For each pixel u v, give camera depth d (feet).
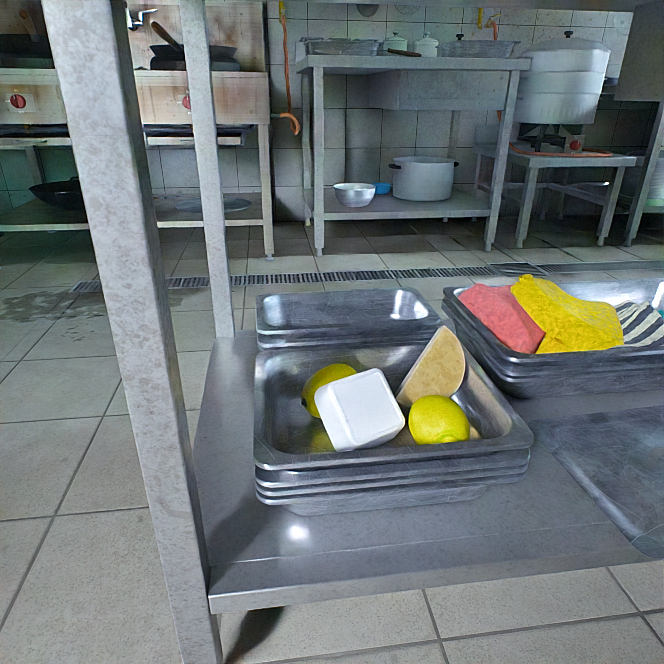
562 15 8.469
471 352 3.151
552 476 2.202
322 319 3.238
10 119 5.897
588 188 9.126
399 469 1.813
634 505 2.015
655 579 2.482
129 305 1.179
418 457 1.782
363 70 6.932
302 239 8.241
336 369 2.239
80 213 7.135
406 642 2.188
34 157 7.964
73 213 7.131
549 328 2.902
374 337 2.799
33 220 6.723
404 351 2.529
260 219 6.893
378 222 9.385
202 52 2.670
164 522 1.493
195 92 2.749
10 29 7.272
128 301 1.175
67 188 7.769
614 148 9.623
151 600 2.358
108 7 0.923
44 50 6.166
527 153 7.481
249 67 7.902
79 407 3.798
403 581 1.765
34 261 7.059
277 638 2.197
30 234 8.394
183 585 1.623
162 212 7.237
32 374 4.236
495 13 8.318
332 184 9.197
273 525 1.940
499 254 7.552
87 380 4.155
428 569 1.766
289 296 3.168
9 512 2.844
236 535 1.895
